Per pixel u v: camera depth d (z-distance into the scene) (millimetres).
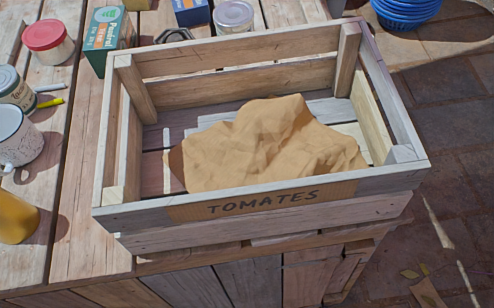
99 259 578
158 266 614
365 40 569
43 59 804
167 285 707
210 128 662
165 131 685
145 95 637
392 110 507
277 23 838
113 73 568
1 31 867
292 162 622
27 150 662
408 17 1748
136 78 597
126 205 445
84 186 650
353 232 588
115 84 570
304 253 666
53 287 627
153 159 655
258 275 742
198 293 789
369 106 594
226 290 804
